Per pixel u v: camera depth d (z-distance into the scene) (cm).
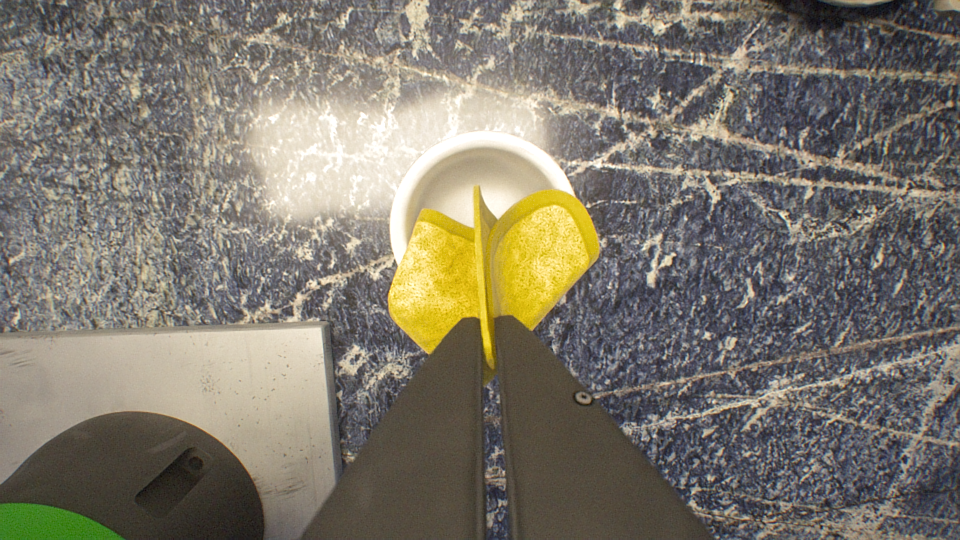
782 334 25.3
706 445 26.5
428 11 21.8
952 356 25.8
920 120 23.4
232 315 24.3
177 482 22.2
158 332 23.1
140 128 22.4
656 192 23.7
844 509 27.5
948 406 26.4
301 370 23.6
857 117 23.3
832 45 22.6
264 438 24.3
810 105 23.1
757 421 26.3
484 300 10.4
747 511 27.3
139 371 23.4
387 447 7.0
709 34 22.3
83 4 21.4
